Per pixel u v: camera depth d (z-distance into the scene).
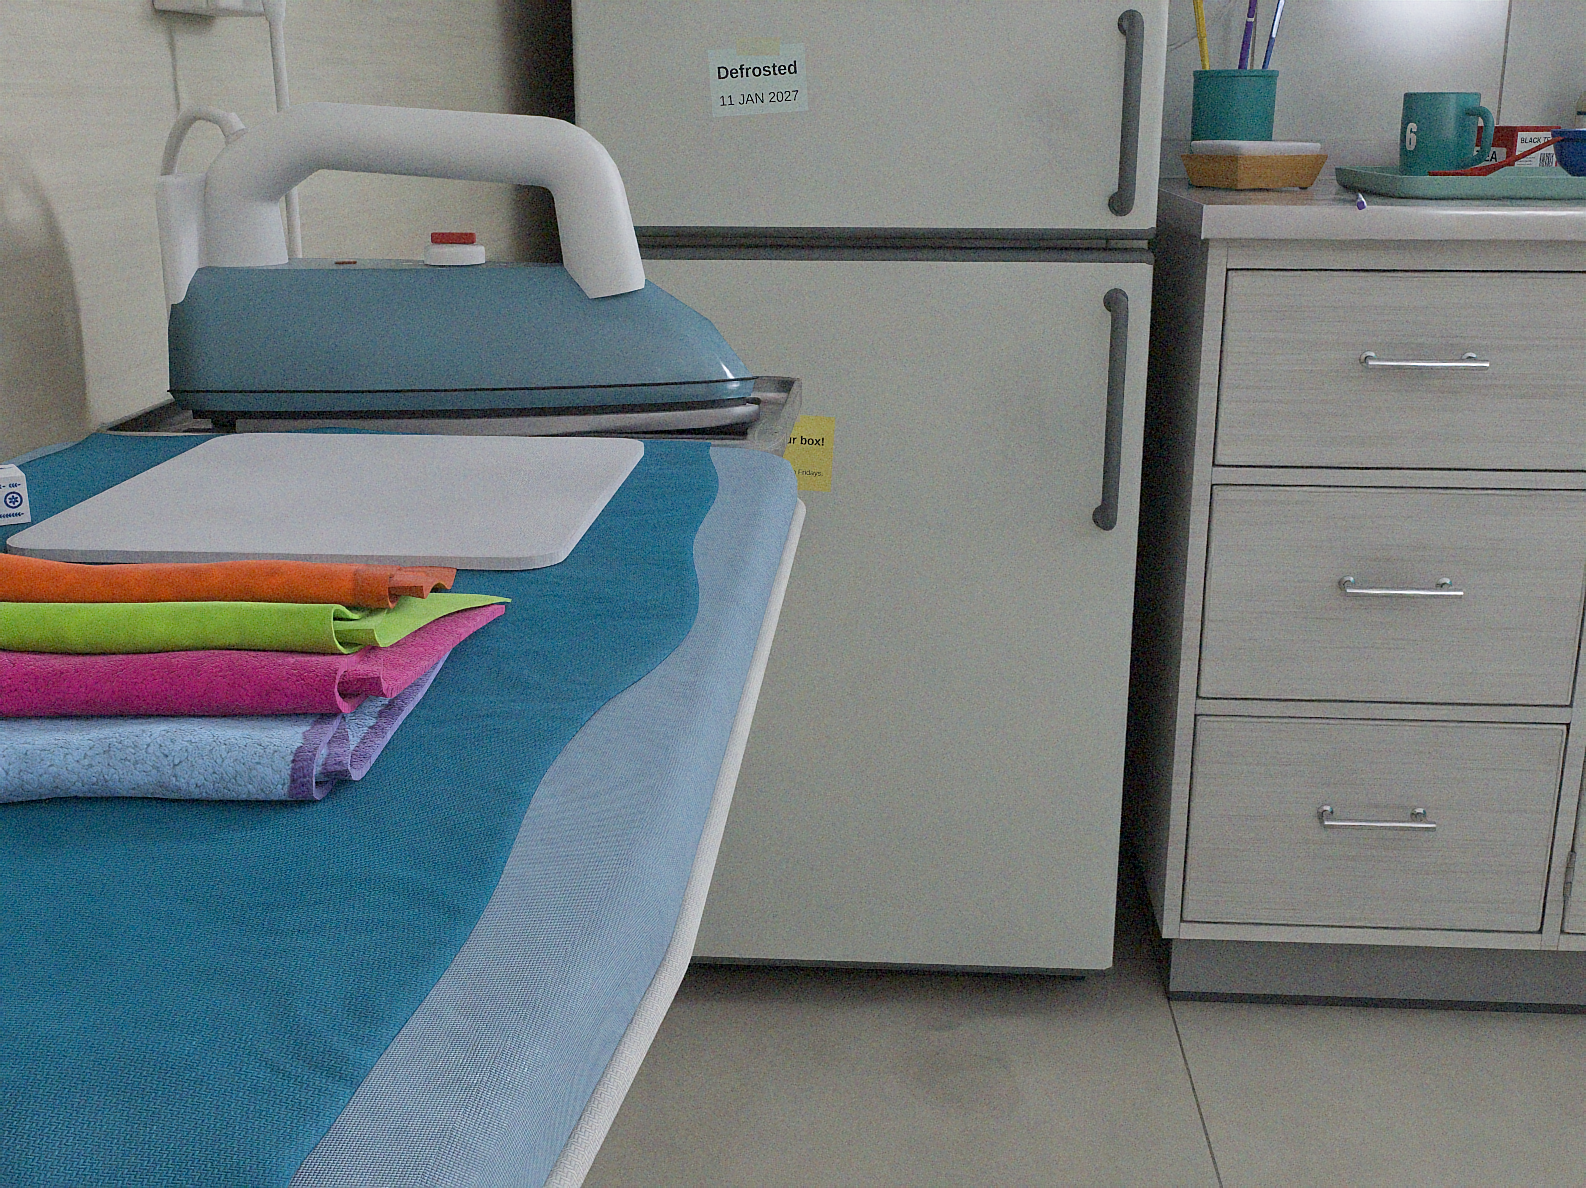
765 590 0.527
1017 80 1.602
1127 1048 1.820
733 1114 1.701
